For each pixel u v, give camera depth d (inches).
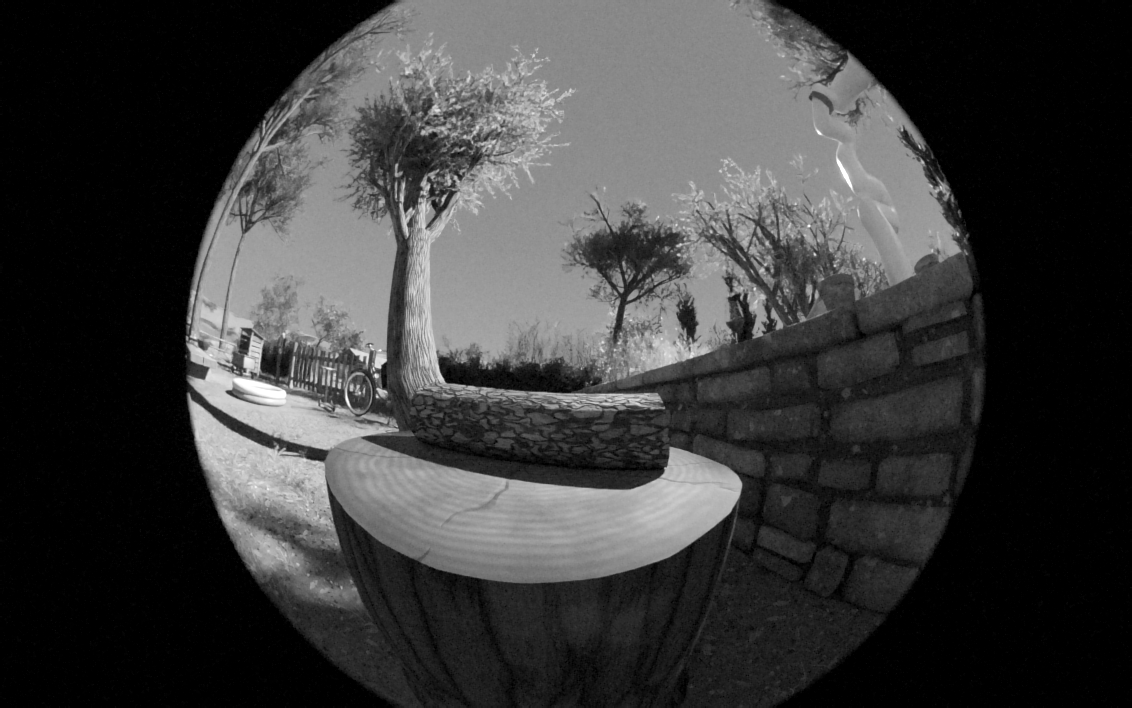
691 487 7.13
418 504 4.37
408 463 7.15
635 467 9.71
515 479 7.80
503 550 3.41
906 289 6.39
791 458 18.84
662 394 50.04
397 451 8.23
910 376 6.89
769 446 22.98
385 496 4.14
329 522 14.73
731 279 822.46
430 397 10.78
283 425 35.26
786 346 20.68
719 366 32.13
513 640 2.16
